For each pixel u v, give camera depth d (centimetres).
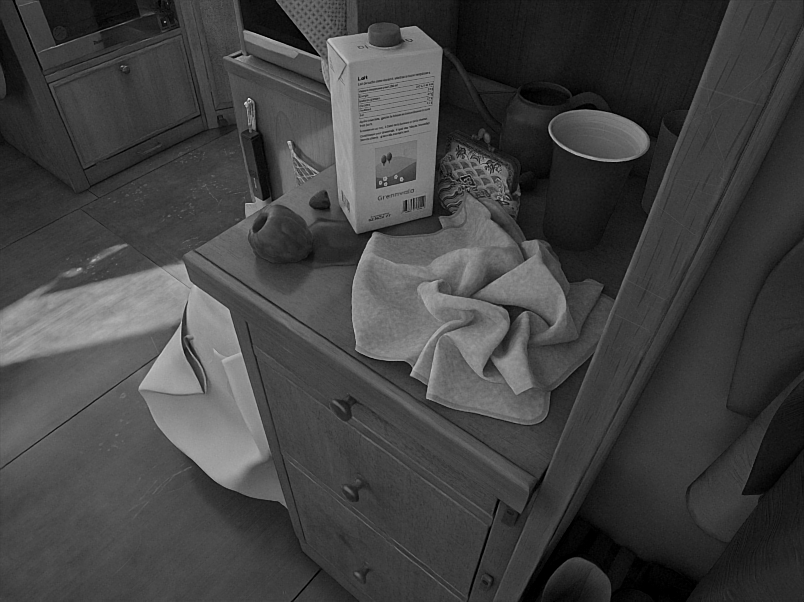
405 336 51.8
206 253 59.5
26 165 224.4
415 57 50.4
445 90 81.1
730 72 19.7
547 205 59.9
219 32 221.1
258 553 122.2
